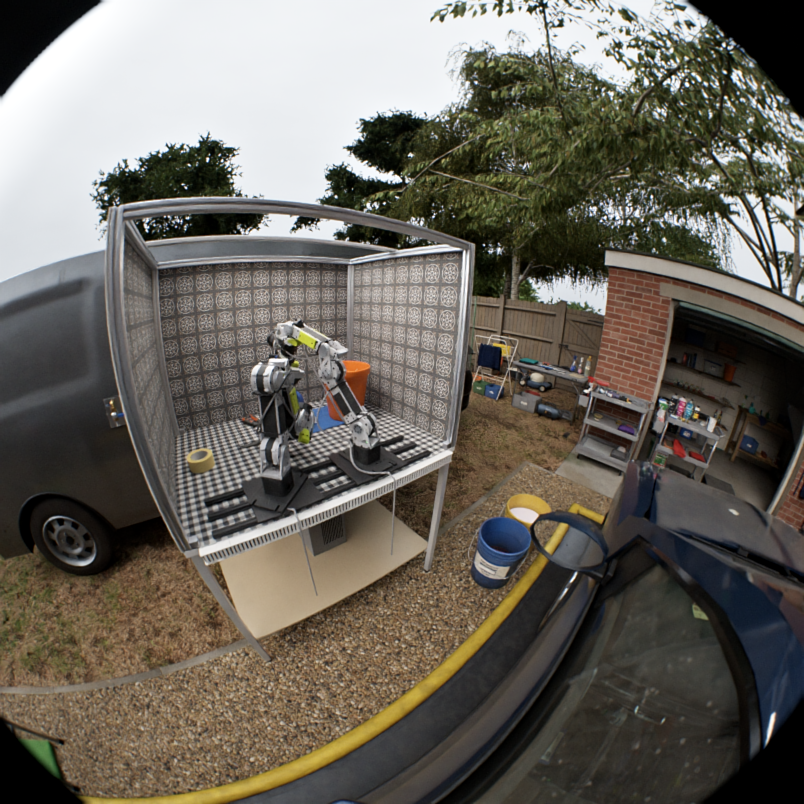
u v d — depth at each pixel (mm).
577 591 561
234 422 1404
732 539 426
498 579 1400
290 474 869
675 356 3462
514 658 1003
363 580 1304
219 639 993
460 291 1072
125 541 1383
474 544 1820
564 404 4684
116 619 820
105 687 409
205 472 962
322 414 1553
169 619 993
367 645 1126
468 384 3178
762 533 379
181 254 1125
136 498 1207
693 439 3308
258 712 682
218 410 1360
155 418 769
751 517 503
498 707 315
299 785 375
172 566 1345
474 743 235
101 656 556
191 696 636
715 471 2319
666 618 336
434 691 869
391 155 8375
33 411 652
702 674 159
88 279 786
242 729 574
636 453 2753
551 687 385
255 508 785
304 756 513
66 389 805
